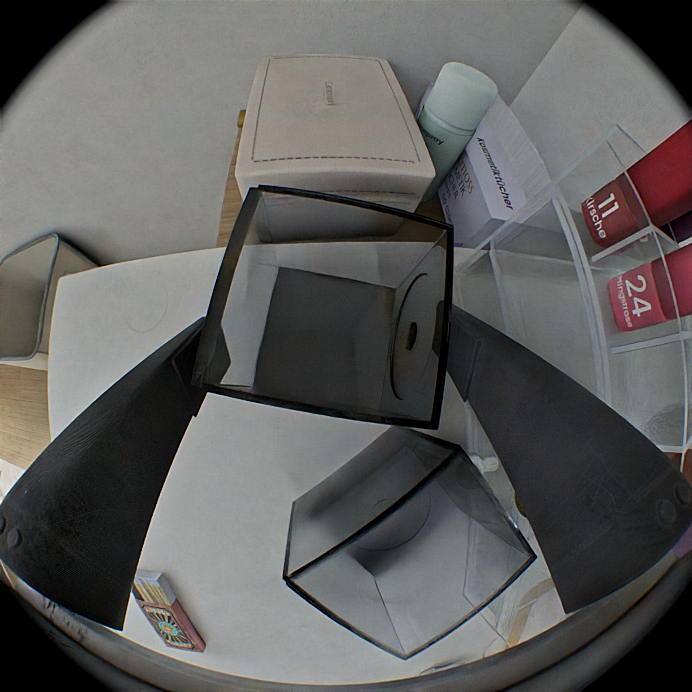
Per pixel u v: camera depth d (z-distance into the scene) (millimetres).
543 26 108
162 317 153
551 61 152
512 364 61
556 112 193
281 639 125
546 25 104
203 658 108
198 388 85
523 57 172
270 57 169
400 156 157
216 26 140
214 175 413
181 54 163
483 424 73
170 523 133
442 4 125
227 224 230
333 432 156
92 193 341
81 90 133
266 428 152
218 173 410
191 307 157
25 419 689
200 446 145
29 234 342
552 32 111
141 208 444
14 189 200
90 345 142
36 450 679
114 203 397
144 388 58
